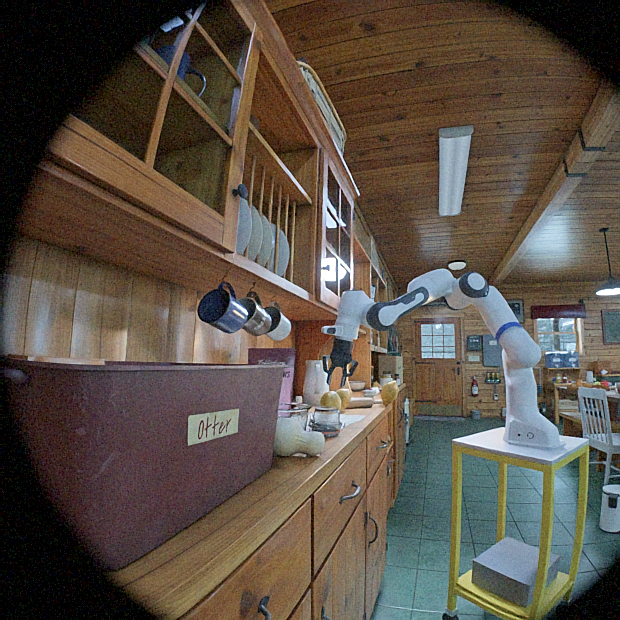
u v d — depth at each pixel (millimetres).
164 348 832
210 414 364
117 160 373
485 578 1034
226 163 627
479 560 1083
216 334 1051
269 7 1194
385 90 1734
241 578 330
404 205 3154
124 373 243
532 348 1047
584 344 5677
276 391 548
